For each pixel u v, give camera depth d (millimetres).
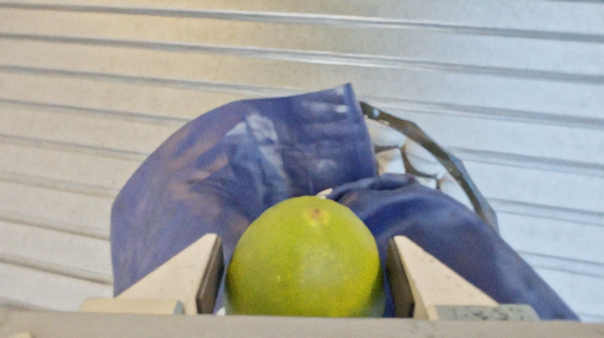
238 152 241
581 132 288
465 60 314
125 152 358
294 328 68
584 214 286
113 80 378
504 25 316
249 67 344
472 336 66
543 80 302
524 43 310
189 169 228
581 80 308
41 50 385
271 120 241
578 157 284
